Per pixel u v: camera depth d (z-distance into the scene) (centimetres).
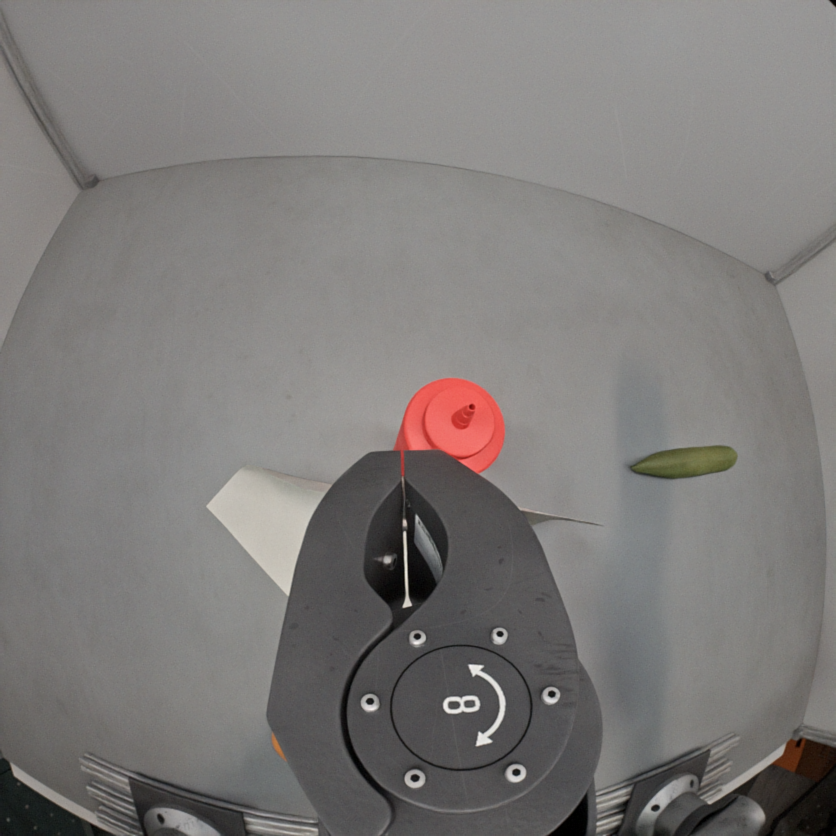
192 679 26.8
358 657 6.5
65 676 23.7
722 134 30.1
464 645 6.7
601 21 21.7
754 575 35.5
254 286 38.3
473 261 42.2
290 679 6.0
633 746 28.4
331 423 35.2
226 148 42.0
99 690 24.2
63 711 22.1
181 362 35.1
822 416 43.0
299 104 36.5
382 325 38.5
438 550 10.8
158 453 32.3
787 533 37.9
